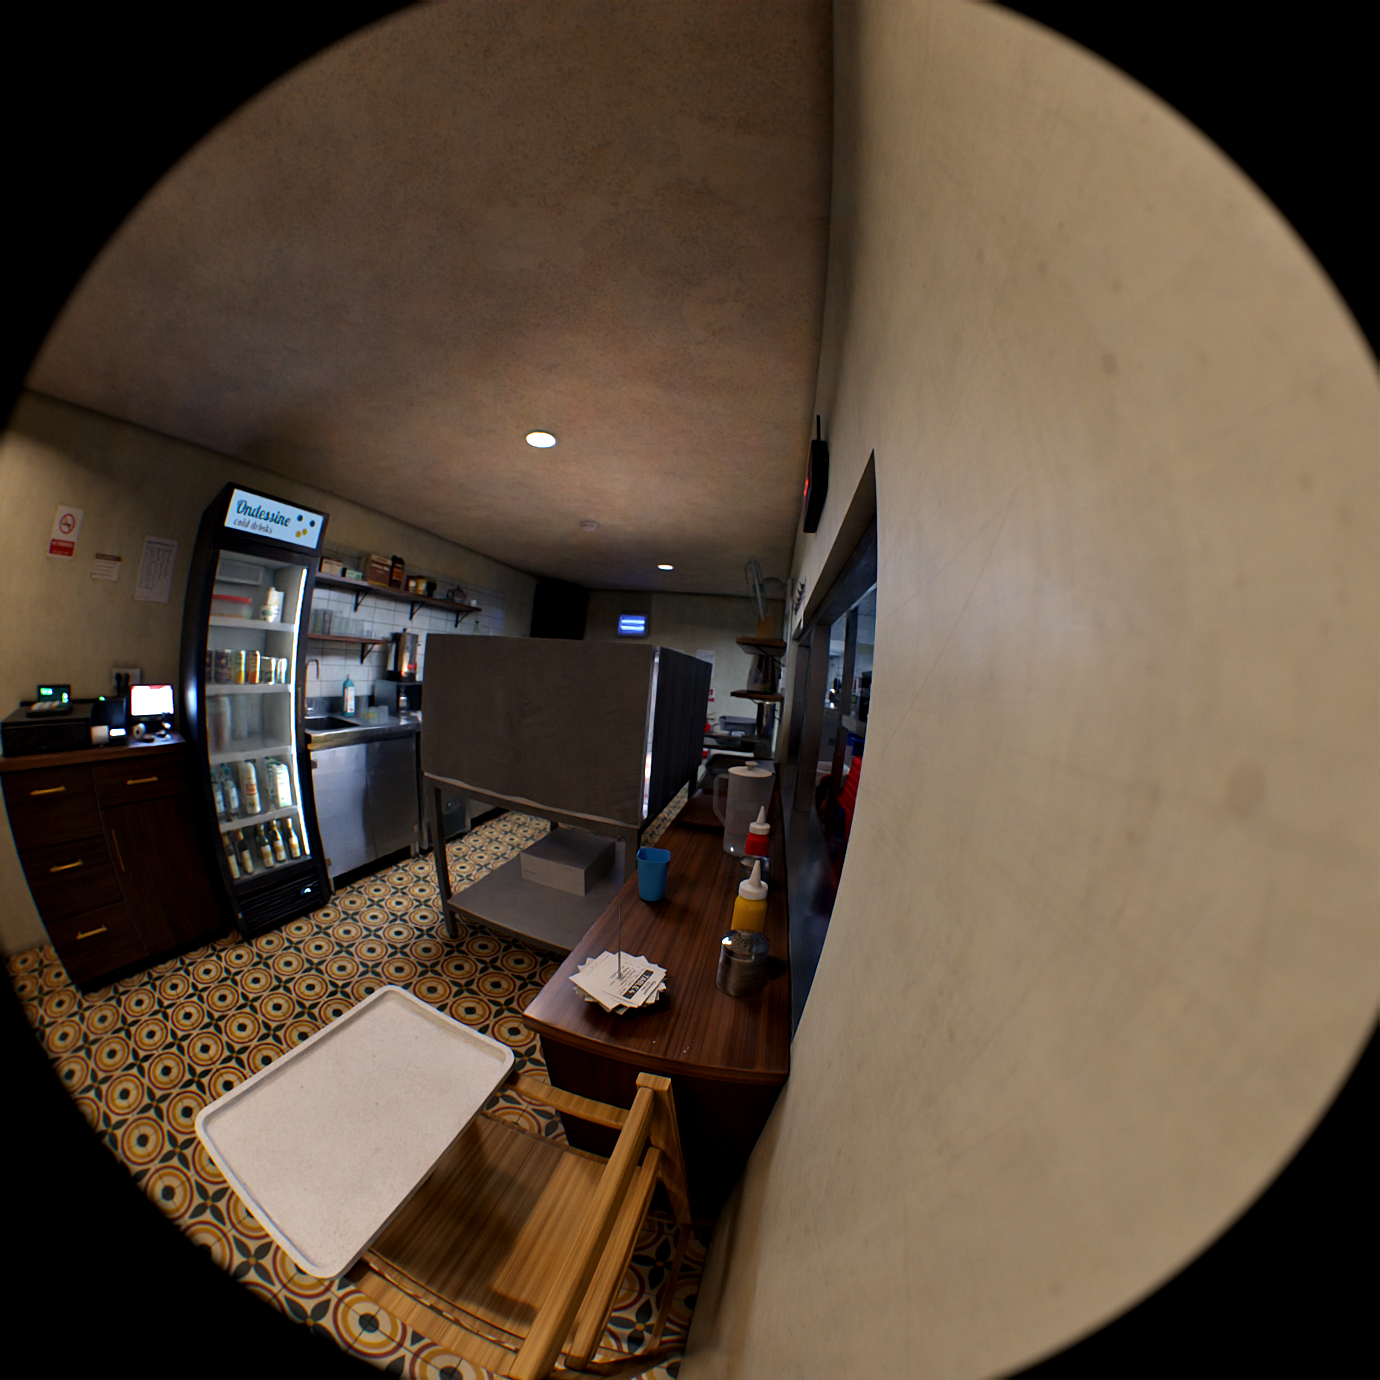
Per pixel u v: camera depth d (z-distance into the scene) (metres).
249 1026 0.381
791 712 2.314
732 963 0.494
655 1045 0.379
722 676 4.699
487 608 3.492
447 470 1.612
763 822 0.898
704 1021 0.434
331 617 1.706
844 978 0.270
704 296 0.678
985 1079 0.068
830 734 2.432
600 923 0.656
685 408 1.228
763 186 0.320
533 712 1.317
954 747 0.176
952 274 0.107
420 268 0.412
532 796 1.324
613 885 1.933
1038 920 0.082
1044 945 0.075
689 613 4.740
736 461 1.609
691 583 4.220
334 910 1.267
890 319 0.229
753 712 4.655
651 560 3.423
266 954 0.736
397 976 1.067
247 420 0.623
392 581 2.176
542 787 1.305
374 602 2.152
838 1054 0.217
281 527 0.953
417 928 1.432
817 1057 0.263
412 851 2.064
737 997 0.490
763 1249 0.112
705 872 0.926
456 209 0.277
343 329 0.495
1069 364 0.061
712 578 3.915
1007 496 0.123
